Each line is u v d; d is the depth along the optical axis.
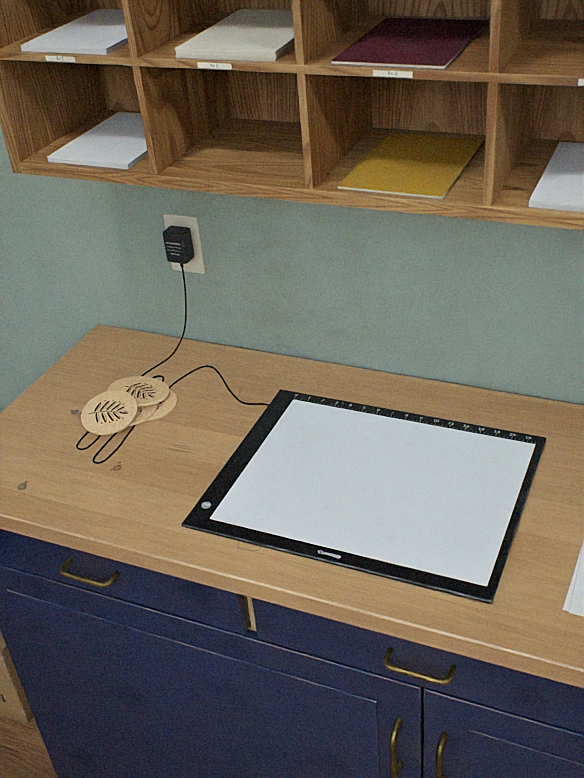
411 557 1.304
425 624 1.216
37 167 1.442
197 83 1.424
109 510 1.448
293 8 1.143
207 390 1.695
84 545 1.414
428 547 1.318
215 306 1.801
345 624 1.321
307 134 1.231
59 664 1.715
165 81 1.341
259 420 1.596
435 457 1.478
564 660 1.152
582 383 1.574
